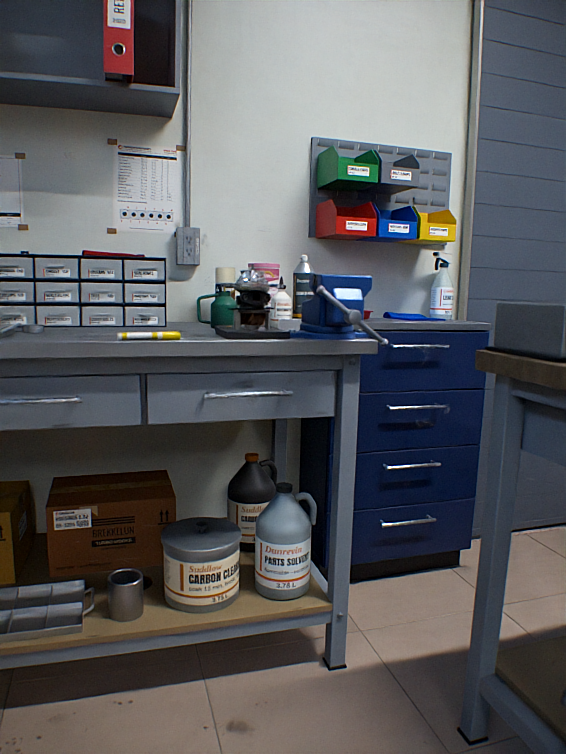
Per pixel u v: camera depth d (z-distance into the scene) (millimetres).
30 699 1323
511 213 2098
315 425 1893
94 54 1656
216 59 1768
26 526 1649
